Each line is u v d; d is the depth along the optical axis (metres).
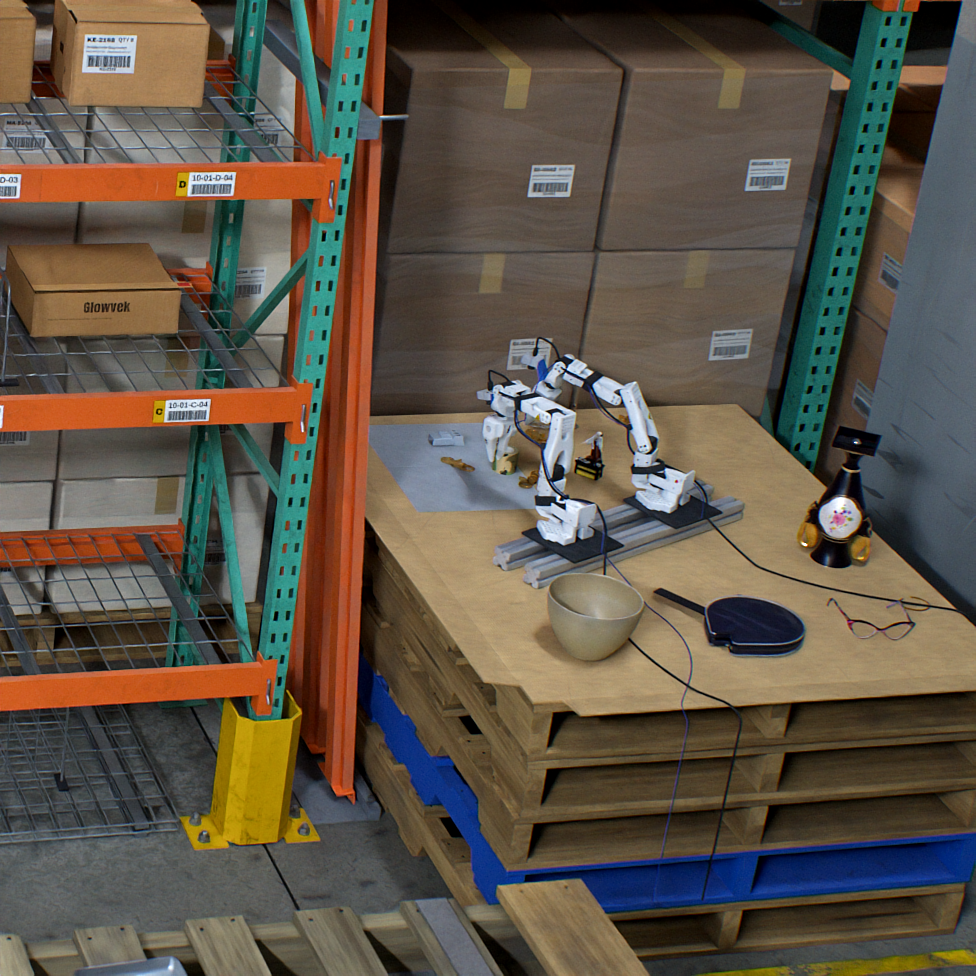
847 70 6.255
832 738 5.187
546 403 5.506
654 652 5.189
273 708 5.461
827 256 6.319
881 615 5.404
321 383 5.163
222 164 4.925
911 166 6.668
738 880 5.284
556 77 5.858
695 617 5.332
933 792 5.479
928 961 5.385
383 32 4.997
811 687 5.108
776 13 6.601
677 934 5.373
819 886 5.352
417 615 5.550
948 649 5.297
